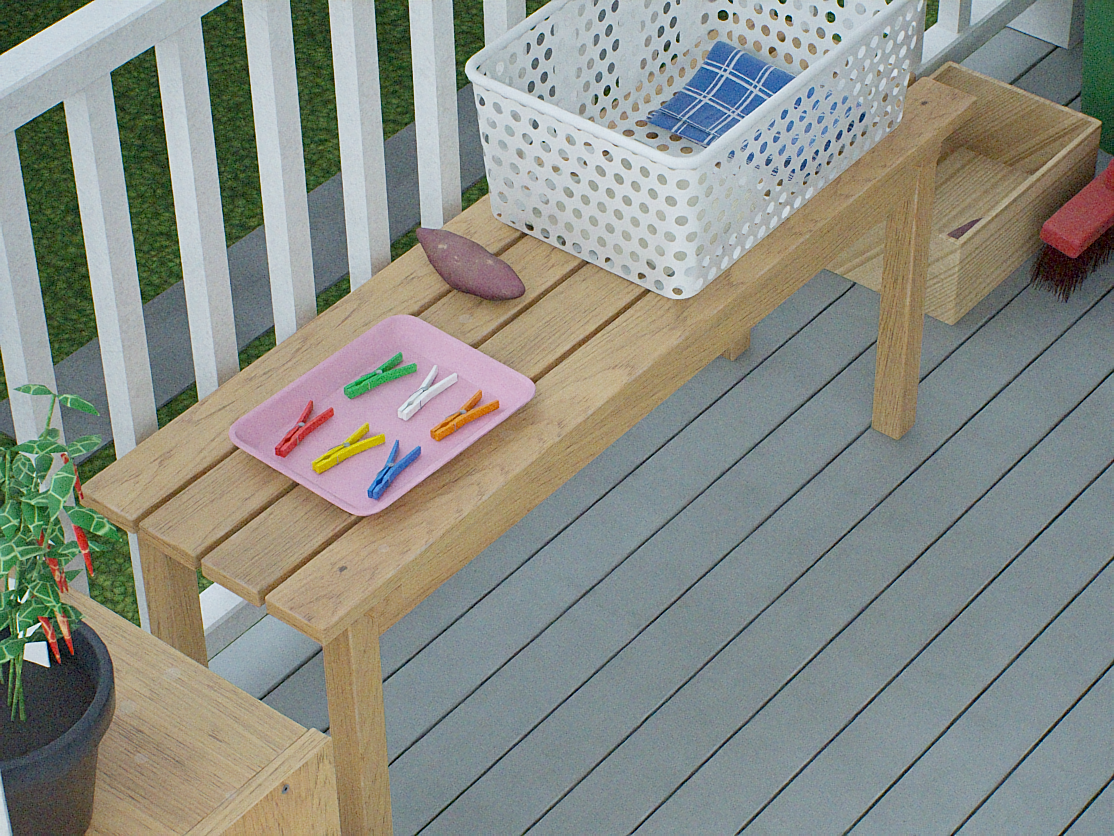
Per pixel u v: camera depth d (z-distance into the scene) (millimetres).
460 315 3083
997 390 3701
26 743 1955
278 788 2069
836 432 3642
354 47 3000
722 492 3560
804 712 3280
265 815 2070
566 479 3012
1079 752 3229
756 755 3231
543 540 3500
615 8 4383
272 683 3325
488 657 3352
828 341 3778
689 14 3394
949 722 3268
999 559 3464
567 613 3404
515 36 3128
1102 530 3500
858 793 3187
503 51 3129
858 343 3775
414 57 3137
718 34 3483
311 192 4040
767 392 3703
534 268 3143
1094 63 4021
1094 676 3317
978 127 4049
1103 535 3494
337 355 2997
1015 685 3308
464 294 3110
